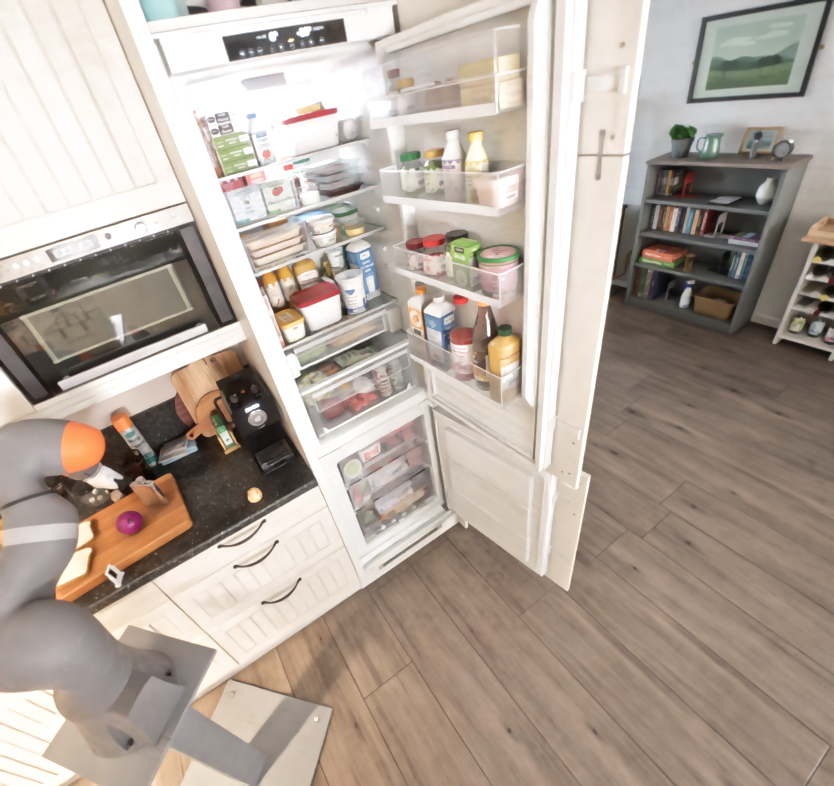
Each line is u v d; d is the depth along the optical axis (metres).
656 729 1.387
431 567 2.028
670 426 2.469
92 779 0.893
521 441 1.258
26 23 0.762
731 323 3.018
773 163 2.431
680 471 2.205
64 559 0.855
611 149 0.697
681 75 2.839
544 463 1.221
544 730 1.444
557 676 1.569
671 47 2.810
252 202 1.136
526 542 1.575
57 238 0.941
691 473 2.182
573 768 1.348
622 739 1.384
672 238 3.108
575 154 0.741
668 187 3.076
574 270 0.873
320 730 1.552
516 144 0.797
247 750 1.400
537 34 0.632
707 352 2.960
